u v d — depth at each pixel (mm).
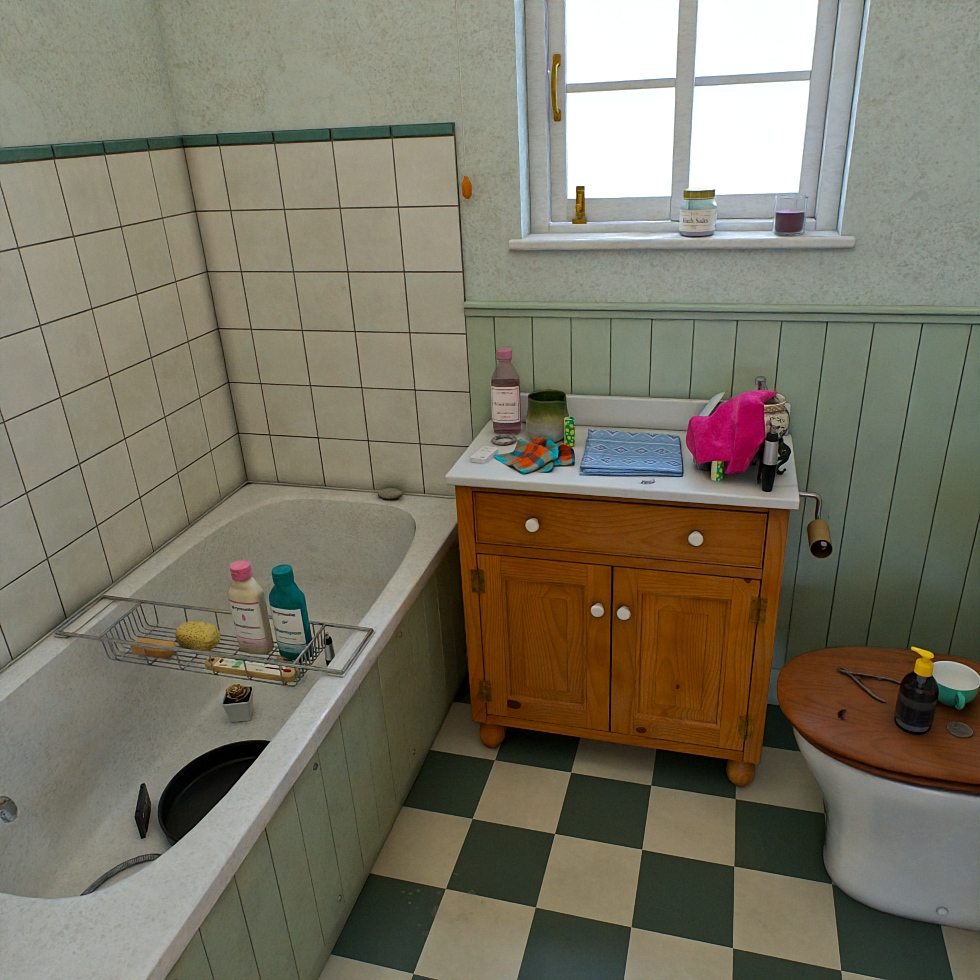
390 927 1710
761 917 1691
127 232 1892
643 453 1856
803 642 2178
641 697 1962
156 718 1982
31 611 1705
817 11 1725
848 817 1617
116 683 1856
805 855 1824
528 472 1802
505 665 2021
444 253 1995
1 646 1639
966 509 1918
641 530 1768
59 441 1744
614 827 1919
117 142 1836
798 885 1755
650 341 1949
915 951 1609
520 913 1726
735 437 1655
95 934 1092
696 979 1578
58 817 1697
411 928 1706
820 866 1796
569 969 1609
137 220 1921
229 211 2099
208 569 2158
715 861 1820
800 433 1946
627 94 1865
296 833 1433
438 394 2159
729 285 1861
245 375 2293
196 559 2112
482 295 2025
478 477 1798
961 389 1811
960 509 1922
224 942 1235
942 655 1717
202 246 2162
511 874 1815
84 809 1762
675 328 1920
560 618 1921
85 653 1764
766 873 1786
